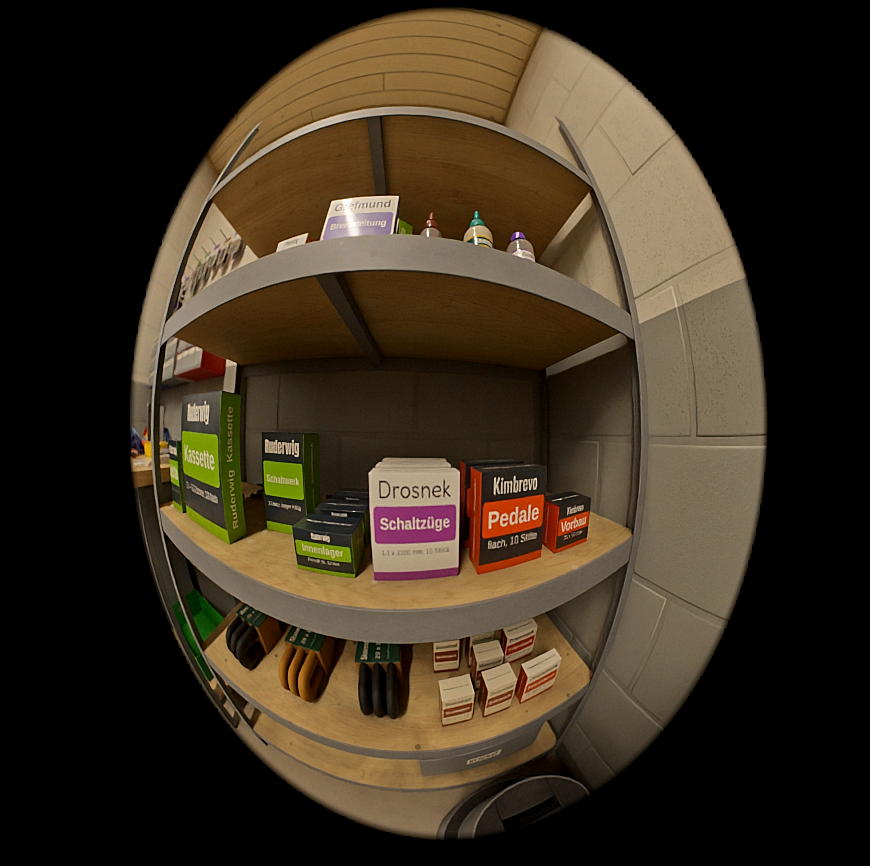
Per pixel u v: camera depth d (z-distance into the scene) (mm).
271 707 123
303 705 182
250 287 154
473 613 196
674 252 150
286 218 359
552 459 615
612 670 226
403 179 365
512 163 312
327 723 172
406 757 165
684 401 186
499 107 598
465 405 612
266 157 158
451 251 201
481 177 362
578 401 495
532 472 270
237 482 216
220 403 181
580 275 442
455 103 603
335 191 350
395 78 404
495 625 200
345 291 245
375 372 565
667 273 182
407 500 237
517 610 206
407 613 183
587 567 228
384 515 230
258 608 144
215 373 401
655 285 219
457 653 374
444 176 365
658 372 244
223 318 211
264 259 157
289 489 283
